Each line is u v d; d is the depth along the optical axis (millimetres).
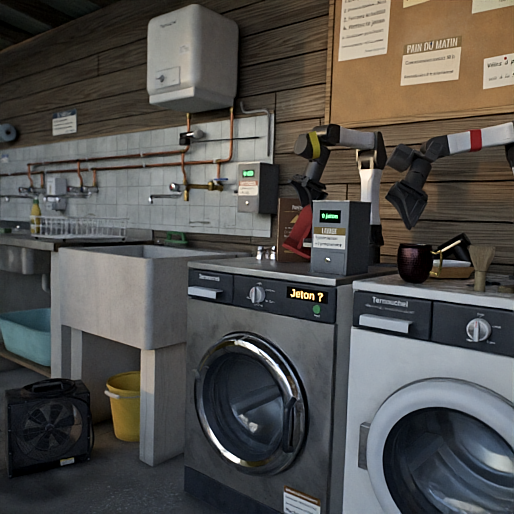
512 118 1645
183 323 2065
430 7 1788
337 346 1417
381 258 1960
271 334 1540
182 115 2653
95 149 3160
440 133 1796
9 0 3238
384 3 1897
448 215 1790
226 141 2445
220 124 2466
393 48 1882
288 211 1827
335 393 1428
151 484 1901
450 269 1445
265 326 1554
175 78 2212
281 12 2219
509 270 1669
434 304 1211
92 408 2407
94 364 2397
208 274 1698
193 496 1829
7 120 3931
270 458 1505
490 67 1669
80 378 2352
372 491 1341
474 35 1698
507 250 1670
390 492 1266
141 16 2834
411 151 1427
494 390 1134
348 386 1377
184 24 2168
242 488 1643
